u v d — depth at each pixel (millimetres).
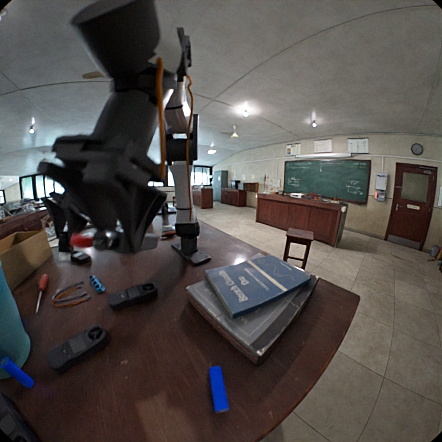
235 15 649
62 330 153
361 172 3052
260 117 3224
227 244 644
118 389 101
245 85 1955
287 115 2917
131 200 99
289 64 1292
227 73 1656
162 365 157
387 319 766
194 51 1177
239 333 194
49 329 140
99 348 151
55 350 102
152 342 195
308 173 4525
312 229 2968
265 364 164
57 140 58
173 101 192
